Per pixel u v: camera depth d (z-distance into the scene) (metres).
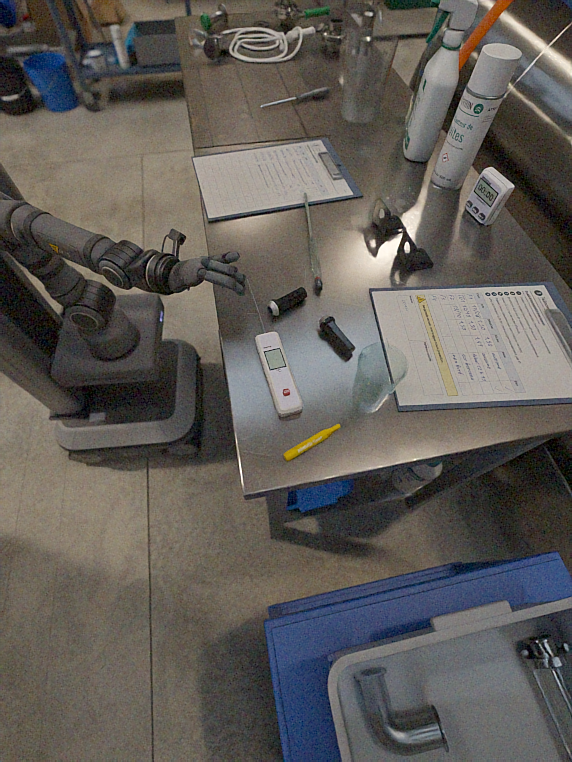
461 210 0.716
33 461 1.365
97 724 1.000
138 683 1.045
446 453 0.468
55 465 1.358
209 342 1.645
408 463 0.464
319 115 0.893
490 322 0.572
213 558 1.207
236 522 1.264
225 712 1.015
